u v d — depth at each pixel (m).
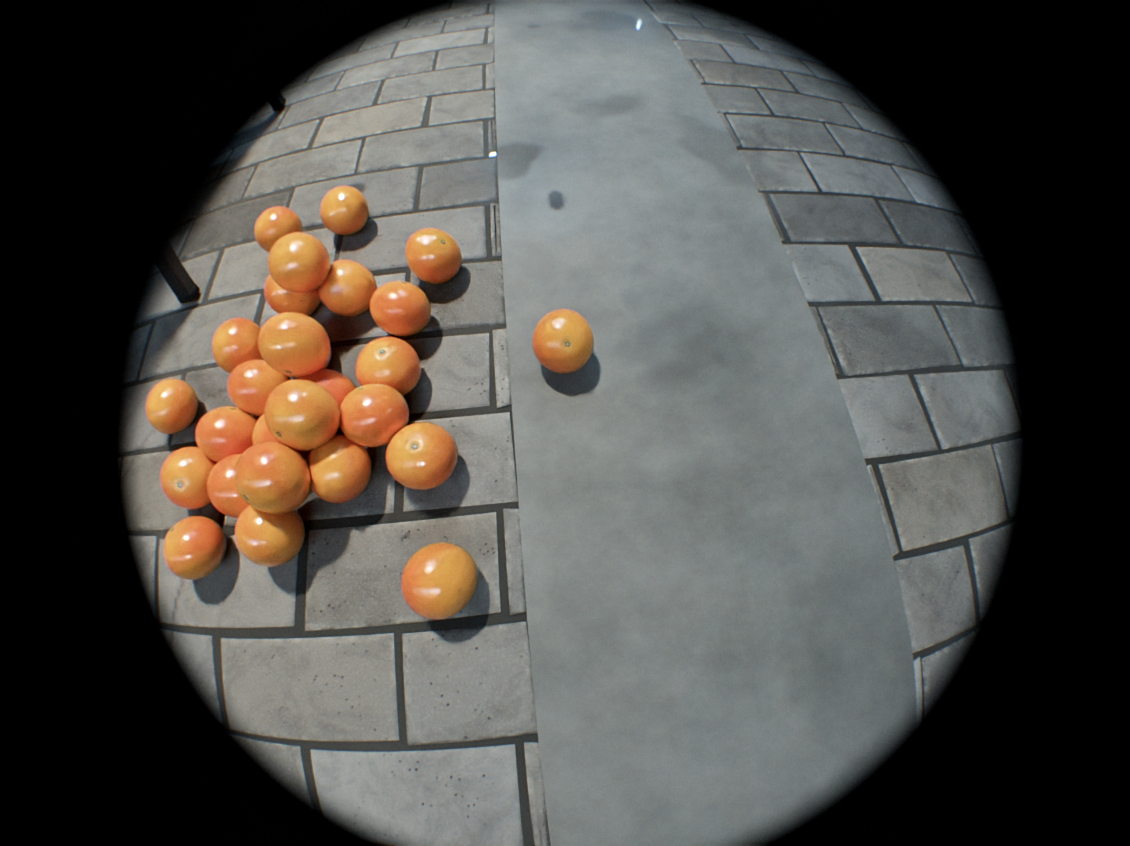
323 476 0.335
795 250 0.505
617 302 0.469
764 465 0.404
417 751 0.317
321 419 0.320
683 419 0.420
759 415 0.422
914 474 0.404
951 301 0.491
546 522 0.383
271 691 0.326
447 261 0.436
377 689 0.332
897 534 0.384
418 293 0.412
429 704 0.328
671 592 0.362
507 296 0.470
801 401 0.429
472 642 0.347
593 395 0.428
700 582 0.365
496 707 0.329
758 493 0.394
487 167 0.552
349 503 0.388
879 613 0.354
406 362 0.388
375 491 0.393
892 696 0.326
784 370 0.441
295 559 0.369
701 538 0.379
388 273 0.487
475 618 0.357
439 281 0.452
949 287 0.498
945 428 0.421
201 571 0.325
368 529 0.380
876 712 0.322
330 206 0.453
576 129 0.582
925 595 0.360
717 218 0.519
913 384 0.443
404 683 0.336
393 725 0.323
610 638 0.349
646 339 0.452
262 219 0.443
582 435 0.413
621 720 0.326
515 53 0.674
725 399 0.428
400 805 0.298
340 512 0.385
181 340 0.453
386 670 0.338
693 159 0.561
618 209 0.521
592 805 0.302
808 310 0.470
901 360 0.451
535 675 0.338
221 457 0.355
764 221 0.520
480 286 0.476
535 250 0.494
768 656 0.343
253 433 0.349
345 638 0.346
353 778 0.304
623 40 0.701
